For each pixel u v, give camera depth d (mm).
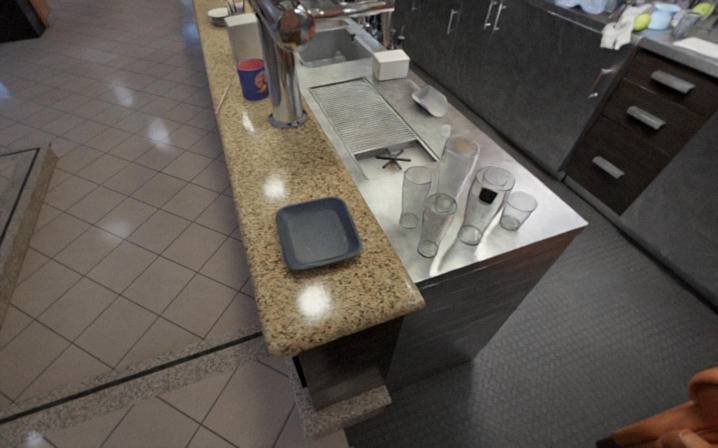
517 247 747
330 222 727
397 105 1166
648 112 1585
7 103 3397
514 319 1573
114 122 3097
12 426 1336
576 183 2103
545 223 791
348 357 821
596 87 1735
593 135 1861
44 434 1314
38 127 3077
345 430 1294
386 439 1271
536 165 2307
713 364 1416
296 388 1145
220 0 1841
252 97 1087
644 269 1733
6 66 4006
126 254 2070
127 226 2226
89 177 2577
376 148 1007
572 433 1267
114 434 1308
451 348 1191
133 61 3998
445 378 1409
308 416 1087
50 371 1612
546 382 1388
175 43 4337
